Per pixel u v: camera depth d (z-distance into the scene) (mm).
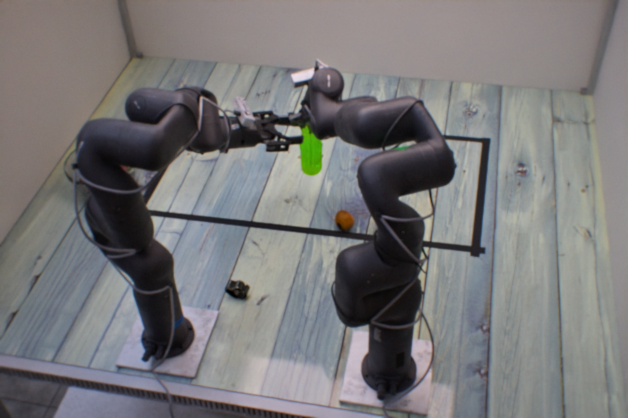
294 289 1854
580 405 1587
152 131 1324
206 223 2038
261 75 2560
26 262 1957
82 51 2323
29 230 2045
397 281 1356
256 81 2534
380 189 1229
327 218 2034
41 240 2015
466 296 1816
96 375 1694
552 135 2258
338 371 1673
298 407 1614
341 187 2124
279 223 2027
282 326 1771
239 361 1703
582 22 2252
